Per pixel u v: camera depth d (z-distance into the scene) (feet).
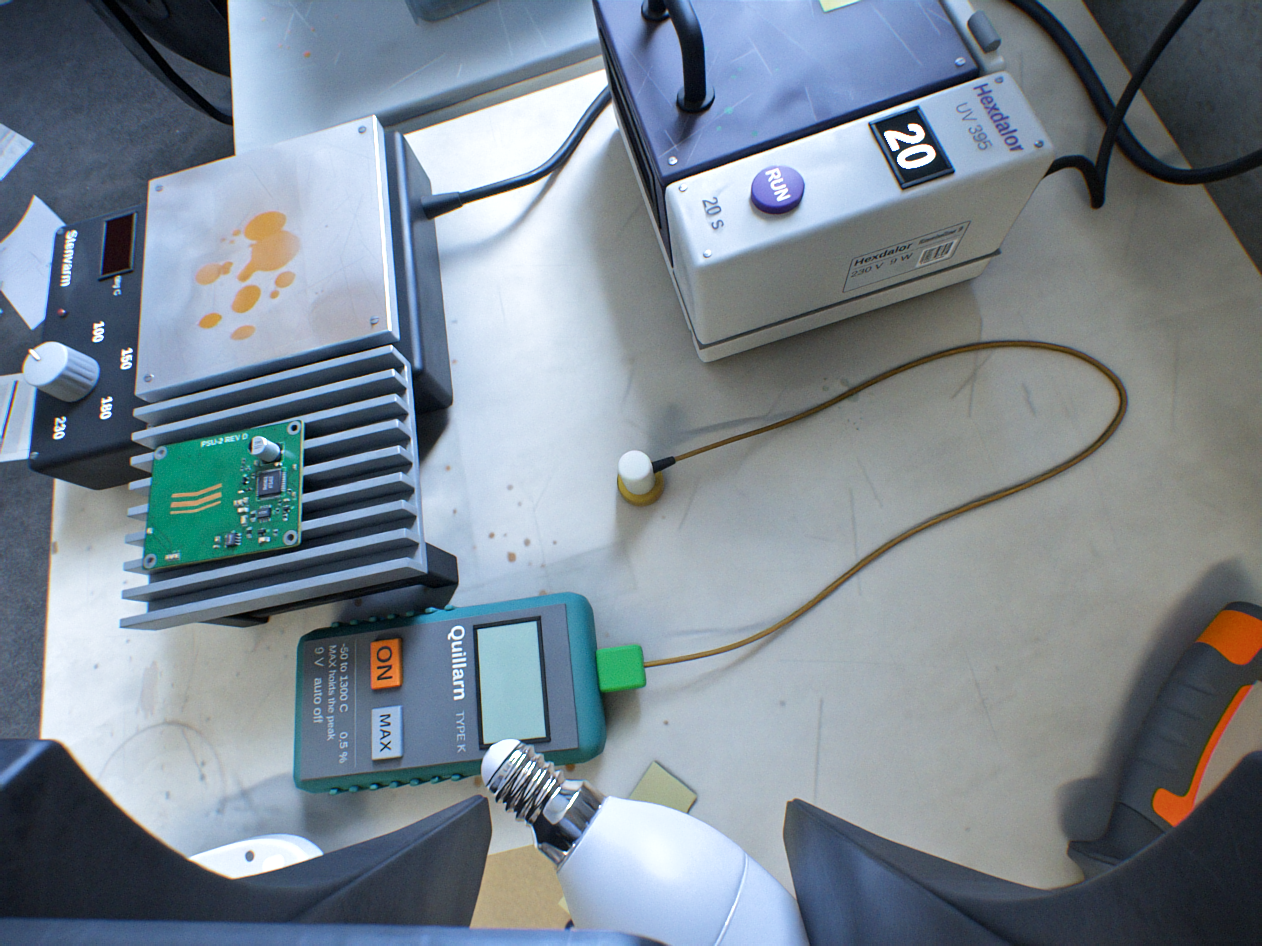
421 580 0.957
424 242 1.108
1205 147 1.062
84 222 1.178
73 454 1.035
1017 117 0.792
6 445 4.568
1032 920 0.192
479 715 0.867
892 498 0.951
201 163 5.055
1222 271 0.966
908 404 0.987
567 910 0.863
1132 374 0.945
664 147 0.867
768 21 0.899
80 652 1.100
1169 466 0.902
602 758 0.915
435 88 1.338
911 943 0.263
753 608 0.939
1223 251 0.975
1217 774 0.793
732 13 0.913
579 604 0.904
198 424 0.933
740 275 0.836
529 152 1.249
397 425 0.878
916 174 0.790
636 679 0.884
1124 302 0.977
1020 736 0.839
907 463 0.962
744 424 1.021
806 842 0.401
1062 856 0.796
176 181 1.080
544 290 1.154
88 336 1.098
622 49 0.928
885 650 0.895
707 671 0.925
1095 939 0.167
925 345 1.009
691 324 1.001
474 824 0.420
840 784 0.857
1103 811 0.802
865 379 1.010
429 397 1.039
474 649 0.894
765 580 0.948
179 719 1.036
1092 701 0.837
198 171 1.079
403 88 1.353
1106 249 1.005
